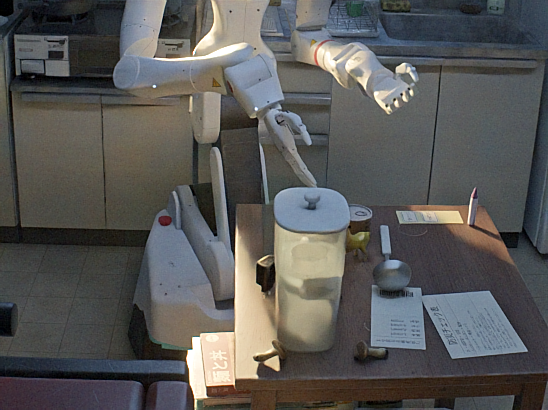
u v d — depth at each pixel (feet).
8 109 9.930
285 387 5.003
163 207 10.458
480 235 6.763
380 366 5.160
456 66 10.358
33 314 9.150
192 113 8.097
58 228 10.481
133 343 8.449
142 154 10.226
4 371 0.832
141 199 10.394
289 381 4.993
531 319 5.719
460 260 6.390
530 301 5.924
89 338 8.862
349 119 10.399
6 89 9.834
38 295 9.495
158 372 0.856
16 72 9.823
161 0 7.091
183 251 8.267
